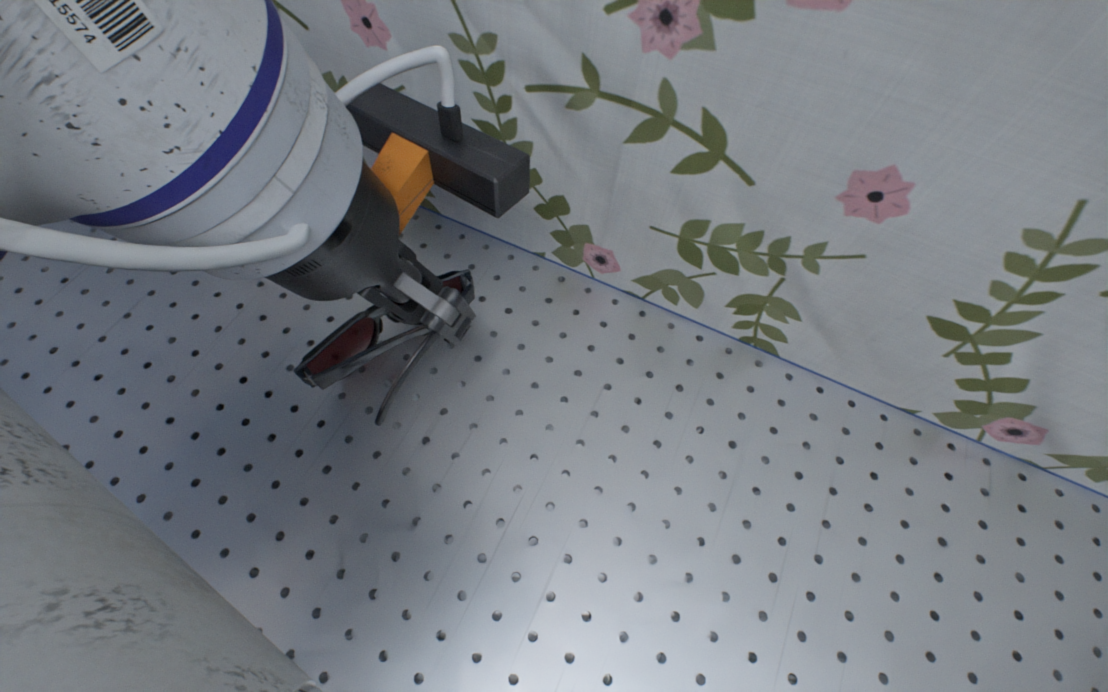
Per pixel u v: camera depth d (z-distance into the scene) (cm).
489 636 28.6
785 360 37.7
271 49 14.0
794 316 33.4
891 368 33.1
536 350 37.7
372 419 34.7
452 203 41.3
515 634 28.7
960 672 28.4
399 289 25.6
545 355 37.5
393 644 28.2
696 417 35.5
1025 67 17.5
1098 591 30.6
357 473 32.8
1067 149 18.8
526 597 29.6
